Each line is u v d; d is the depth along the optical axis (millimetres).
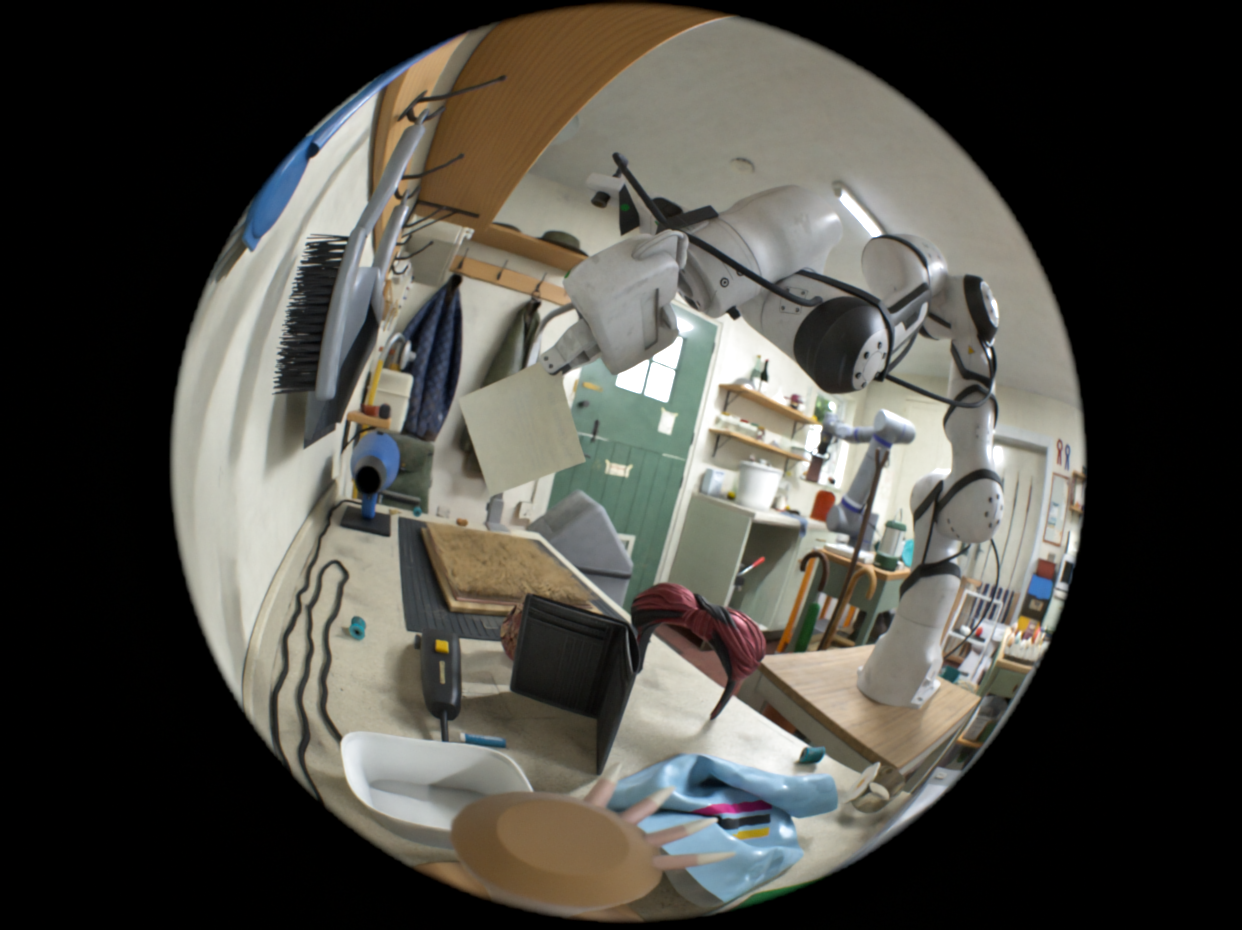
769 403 2875
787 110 989
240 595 197
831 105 825
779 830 210
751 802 237
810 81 723
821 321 329
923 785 181
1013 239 733
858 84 567
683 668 580
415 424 1788
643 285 266
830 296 334
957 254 1316
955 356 506
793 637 1504
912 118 560
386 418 987
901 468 2973
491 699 385
